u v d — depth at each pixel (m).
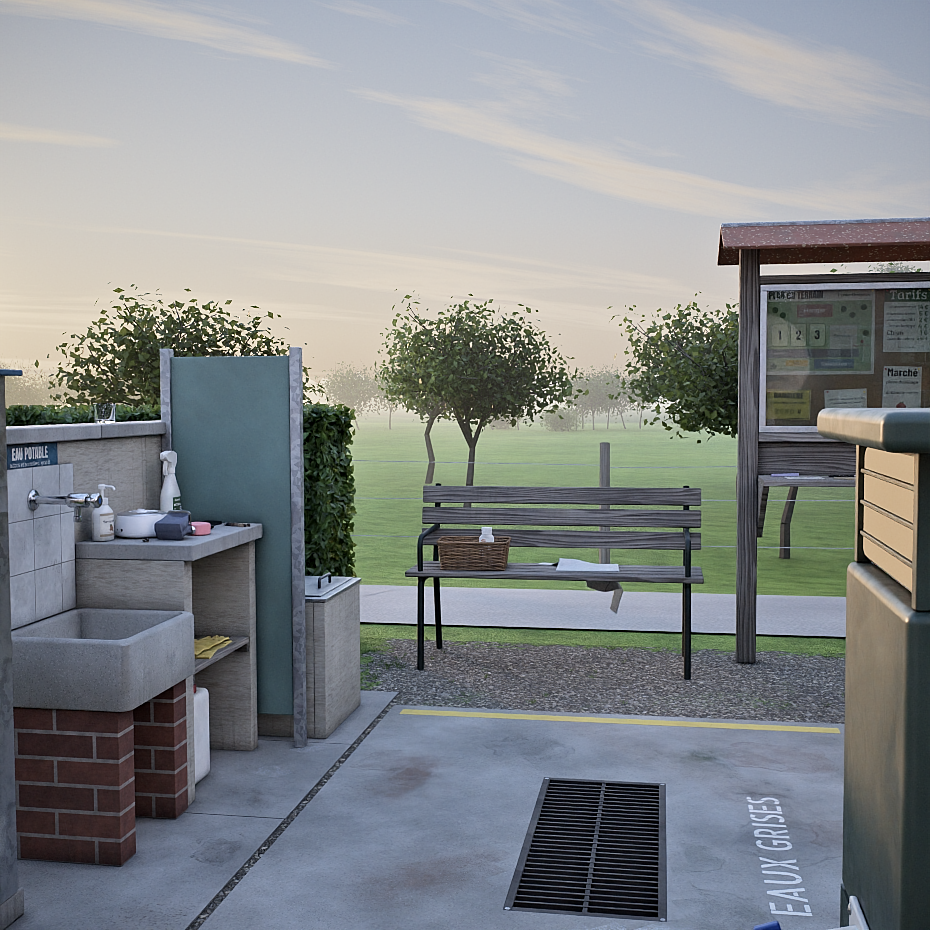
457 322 17.626
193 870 3.034
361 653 5.659
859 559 0.919
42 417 5.746
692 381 13.300
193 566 4.063
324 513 5.556
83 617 3.488
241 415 4.085
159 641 3.203
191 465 4.128
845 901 0.927
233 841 3.233
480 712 4.562
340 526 5.859
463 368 17.434
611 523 5.513
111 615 3.472
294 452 4.048
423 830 3.310
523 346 17.923
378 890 2.906
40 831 3.093
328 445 5.622
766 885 2.927
